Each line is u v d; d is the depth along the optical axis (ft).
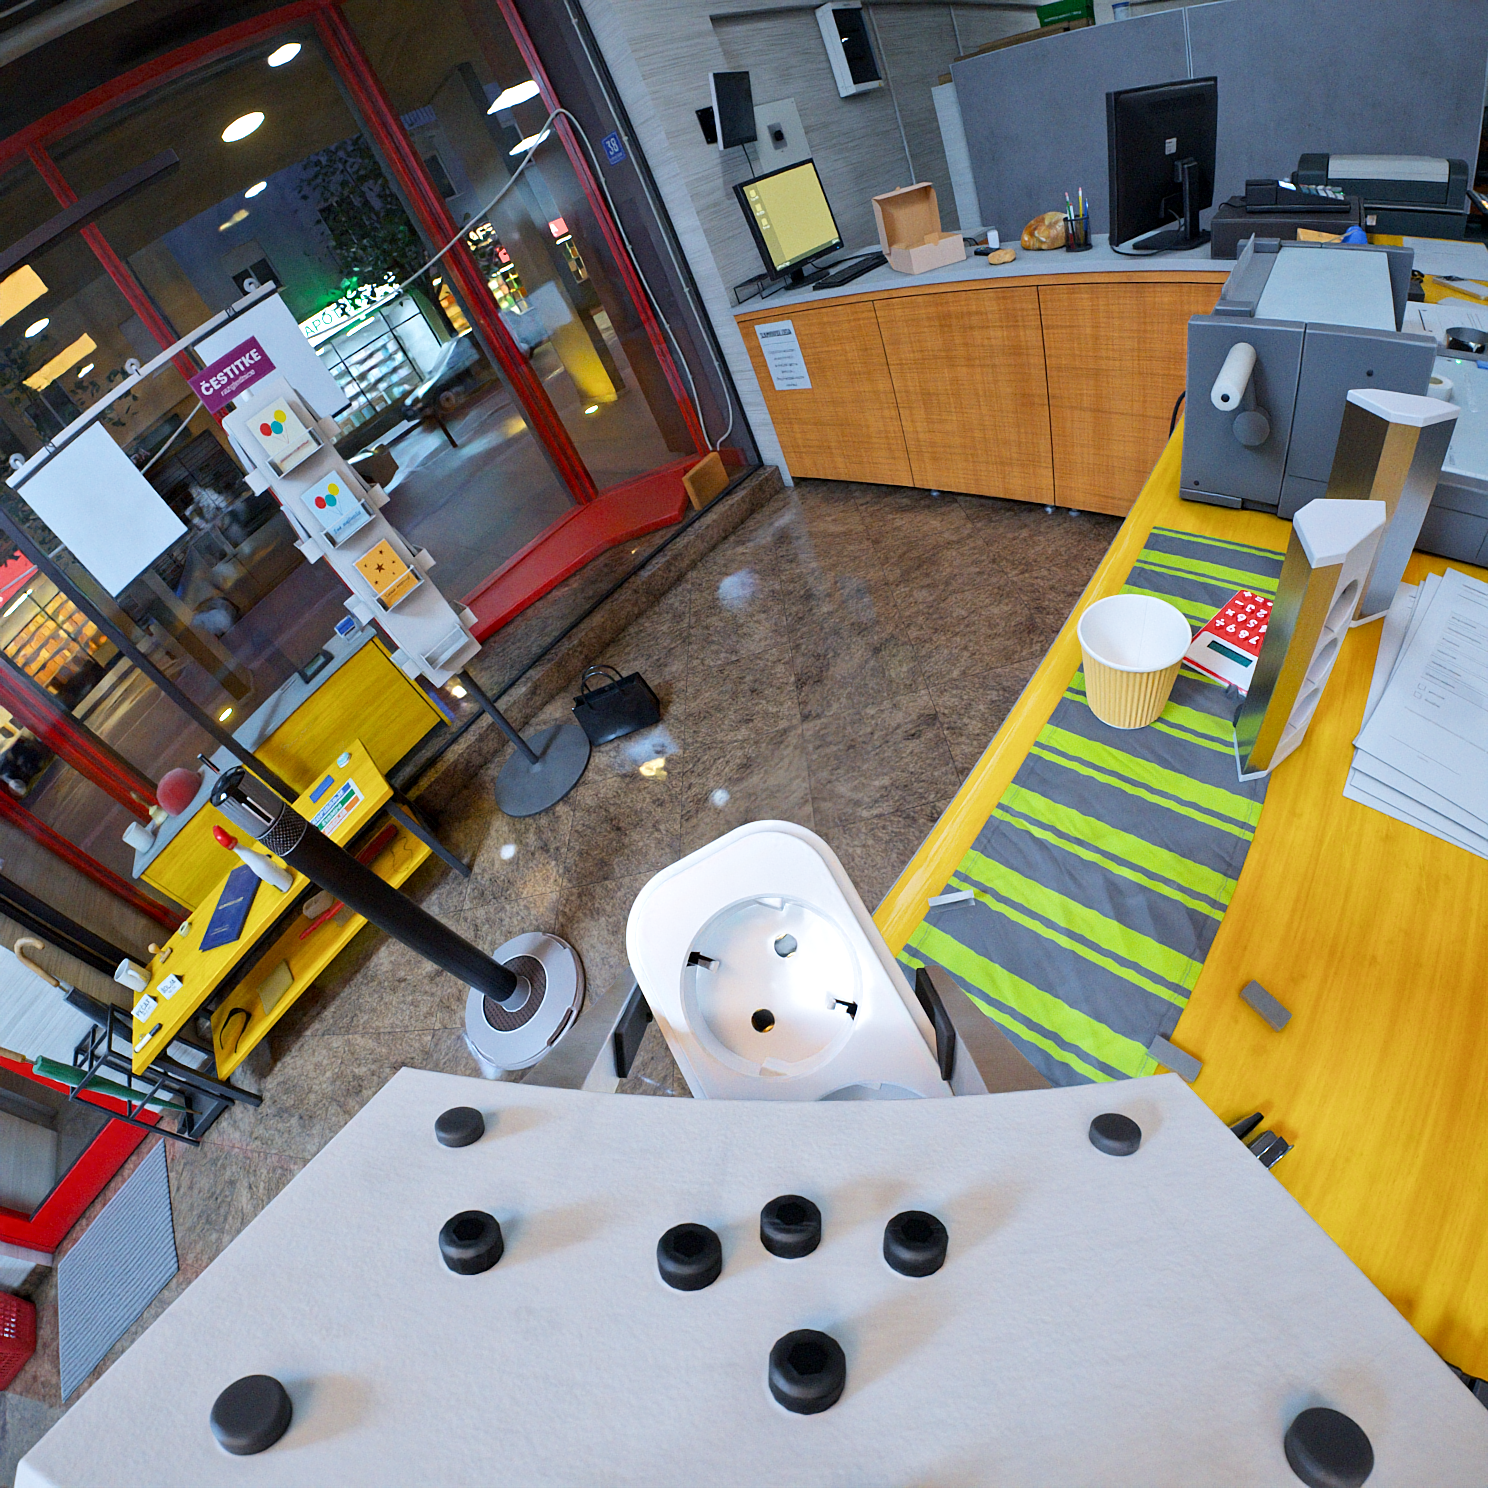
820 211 6.859
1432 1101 0.738
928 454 7.470
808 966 0.483
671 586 8.996
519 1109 0.229
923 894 1.484
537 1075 0.344
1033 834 1.466
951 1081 0.388
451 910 6.318
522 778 7.178
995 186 8.605
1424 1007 0.837
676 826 5.942
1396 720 1.190
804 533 8.639
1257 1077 0.929
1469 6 2.649
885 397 7.253
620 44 5.334
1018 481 6.825
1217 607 1.664
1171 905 1.214
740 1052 0.468
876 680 6.224
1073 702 1.666
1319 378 1.374
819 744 5.951
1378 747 1.177
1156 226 4.132
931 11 8.059
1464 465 1.268
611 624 8.495
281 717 6.426
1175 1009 1.079
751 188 6.213
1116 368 5.037
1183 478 1.954
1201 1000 1.067
